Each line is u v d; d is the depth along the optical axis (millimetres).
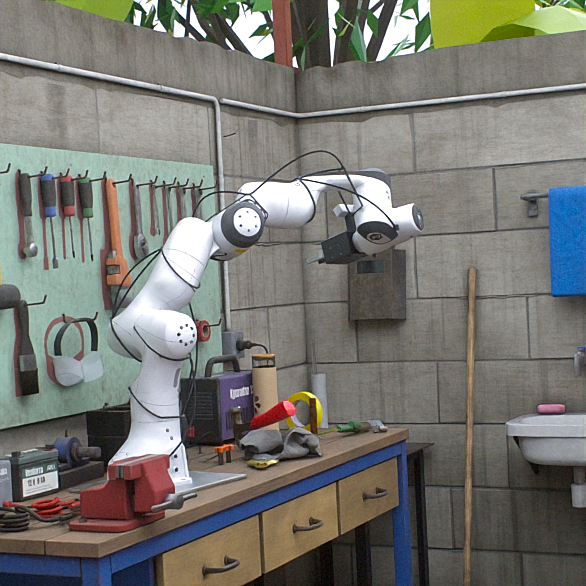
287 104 4605
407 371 4535
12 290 3025
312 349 4684
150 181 3695
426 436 4515
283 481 3087
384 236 3304
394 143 4520
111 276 3446
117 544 2446
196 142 4014
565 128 4270
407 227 3318
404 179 4510
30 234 3139
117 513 2524
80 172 3386
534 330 4339
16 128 3211
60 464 3079
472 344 4358
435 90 4449
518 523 4388
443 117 4444
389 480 3731
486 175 4387
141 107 3735
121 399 3522
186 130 3961
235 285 4214
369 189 3302
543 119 4299
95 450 3084
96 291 3433
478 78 4384
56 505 2673
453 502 4482
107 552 2415
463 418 4456
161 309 3051
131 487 2534
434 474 4508
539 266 4325
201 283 3938
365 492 3568
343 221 4613
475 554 4457
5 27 3181
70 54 3426
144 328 2950
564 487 4318
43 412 3208
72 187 3292
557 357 4310
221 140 4163
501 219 4372
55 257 3222
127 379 3552
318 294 4666
